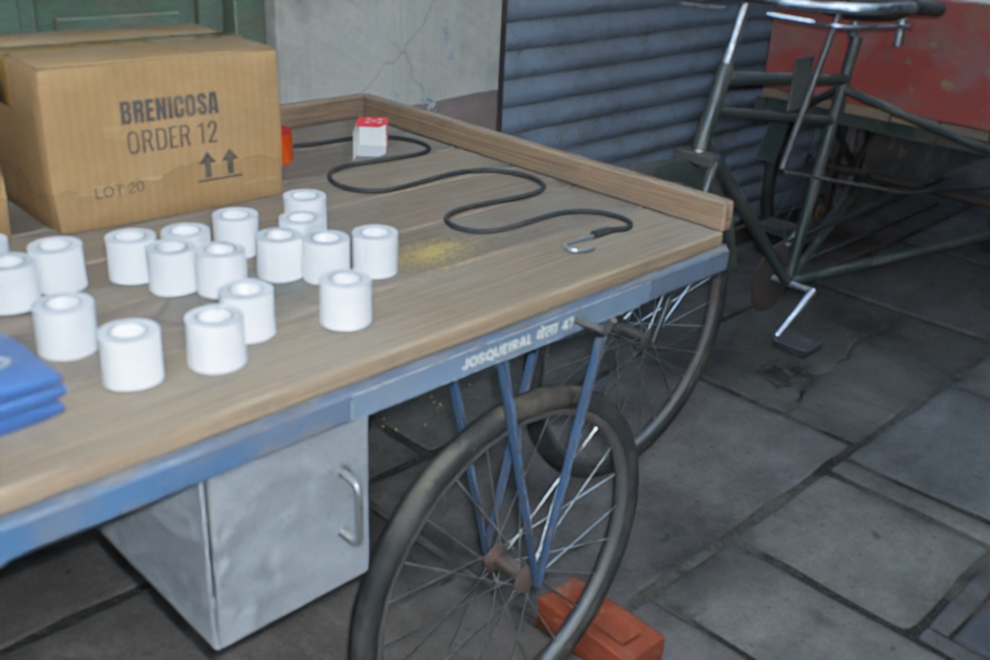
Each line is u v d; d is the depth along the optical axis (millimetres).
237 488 999
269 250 1190
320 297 1093
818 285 3460
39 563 1949
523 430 2478
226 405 940
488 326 1157
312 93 2157
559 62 2755
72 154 1288
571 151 2940
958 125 2621
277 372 1004
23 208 1393
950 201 4419
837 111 2496
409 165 1703
